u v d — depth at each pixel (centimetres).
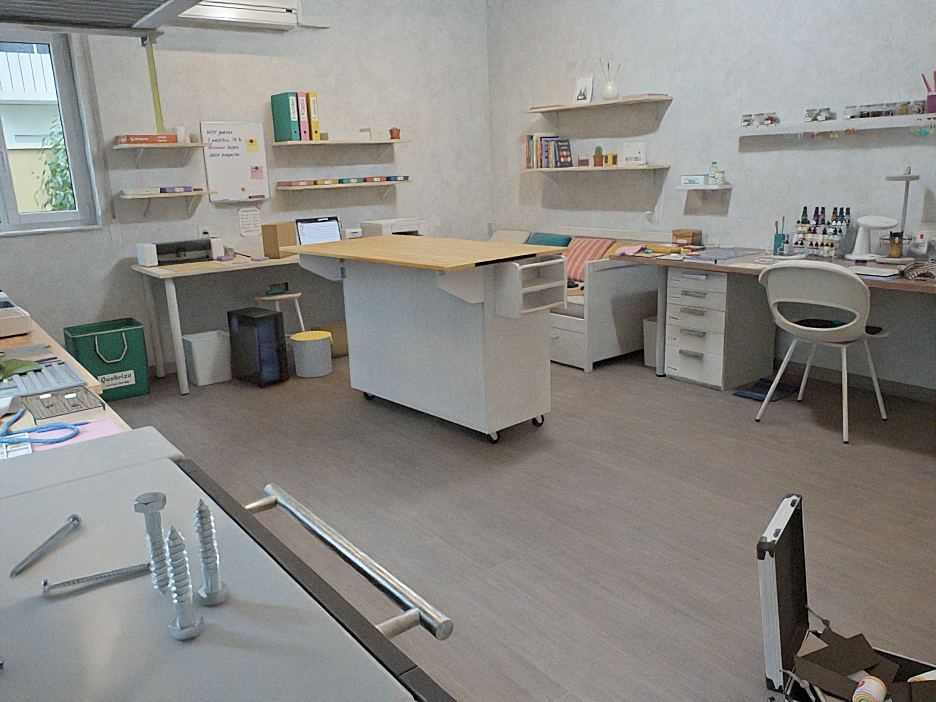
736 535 262.9
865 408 385.3
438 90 595.5
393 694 31.4
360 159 564.8
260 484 321.3
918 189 377.0
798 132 410.7
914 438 343.4
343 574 247.7
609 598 228.4
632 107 509.5
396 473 327.2
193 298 507.7
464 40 601.8
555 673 196.1
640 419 382.2
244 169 512.0
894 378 403.2
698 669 195.5
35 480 55.1
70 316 463.9
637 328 491.0
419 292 363.8
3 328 268.3
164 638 35.8
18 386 202.0
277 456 351.9
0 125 434.5
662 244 505.4
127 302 482.6
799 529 186.2
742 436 354.0
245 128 507.4
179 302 502.5
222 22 479.0
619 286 472.8
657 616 218.6
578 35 536.1
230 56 494.0
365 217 576.2
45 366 225.0
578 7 531.4
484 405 344.1
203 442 374.0
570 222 576.3
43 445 159.5
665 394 420.4
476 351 340.8
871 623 211.5
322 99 538.0
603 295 465.3
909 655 197.6
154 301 483.4
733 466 320.7
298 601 38.4
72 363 229.7
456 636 213.0
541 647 206.7
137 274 483.2
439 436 369.5
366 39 550.3
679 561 247.6
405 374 386.2
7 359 237.6
